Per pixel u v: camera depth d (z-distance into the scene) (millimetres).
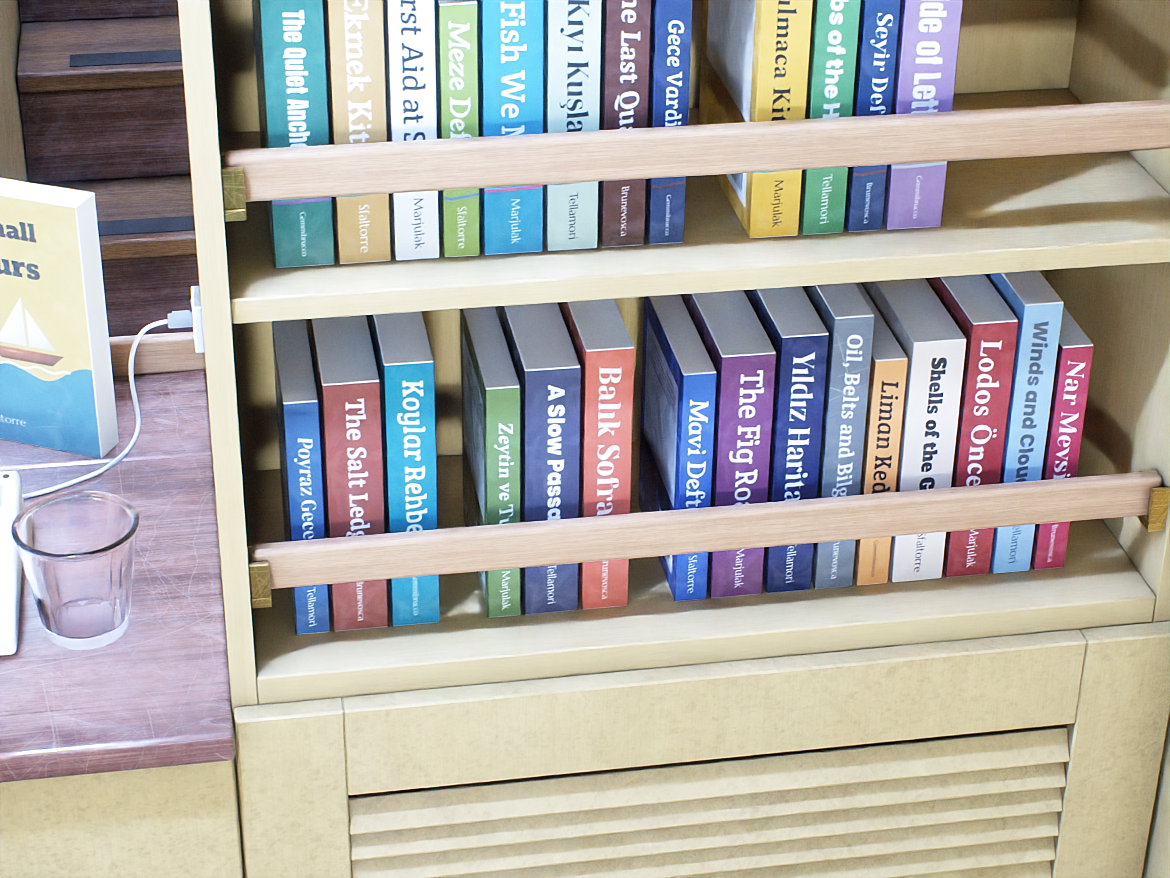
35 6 3676
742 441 1659
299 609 1663
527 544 1627
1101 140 1551
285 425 1588
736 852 1768
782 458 1672
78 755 1591
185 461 1922
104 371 1900
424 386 1592
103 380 1901
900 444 1695
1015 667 1719
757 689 1687
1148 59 1677
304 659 1648
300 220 1515
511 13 1472
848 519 1665
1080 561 1774
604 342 1610
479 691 1654
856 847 1783
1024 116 1532
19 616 1724
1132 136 1553
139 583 1764
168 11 3718
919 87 1547
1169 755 1785
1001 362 1665
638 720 1681
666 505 1721
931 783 1768
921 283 1726
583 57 1495
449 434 1889
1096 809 1803
